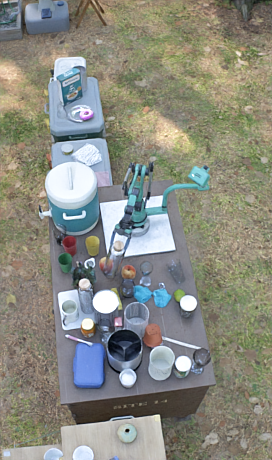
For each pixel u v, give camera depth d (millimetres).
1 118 4498
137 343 2364
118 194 2969
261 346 3364
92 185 2584
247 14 5368
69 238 2713
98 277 2680
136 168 2516
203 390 2511
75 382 2309
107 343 2299
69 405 2381
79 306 2588
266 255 3740
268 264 3701
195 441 3029
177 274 2690
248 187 4079
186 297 2497
